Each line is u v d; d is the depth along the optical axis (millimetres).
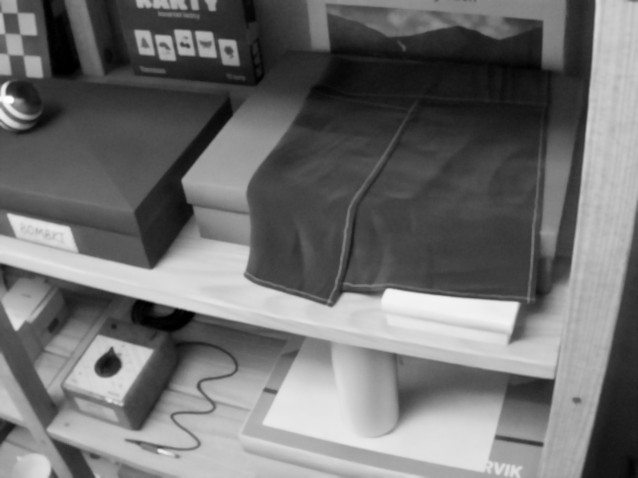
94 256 812
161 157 816
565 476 743
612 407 1311
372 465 897
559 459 729
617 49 479
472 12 905
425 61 961
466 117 839
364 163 782
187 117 877
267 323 742
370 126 835
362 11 949
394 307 692
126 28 1095
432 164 775
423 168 770
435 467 887
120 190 773
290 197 749
